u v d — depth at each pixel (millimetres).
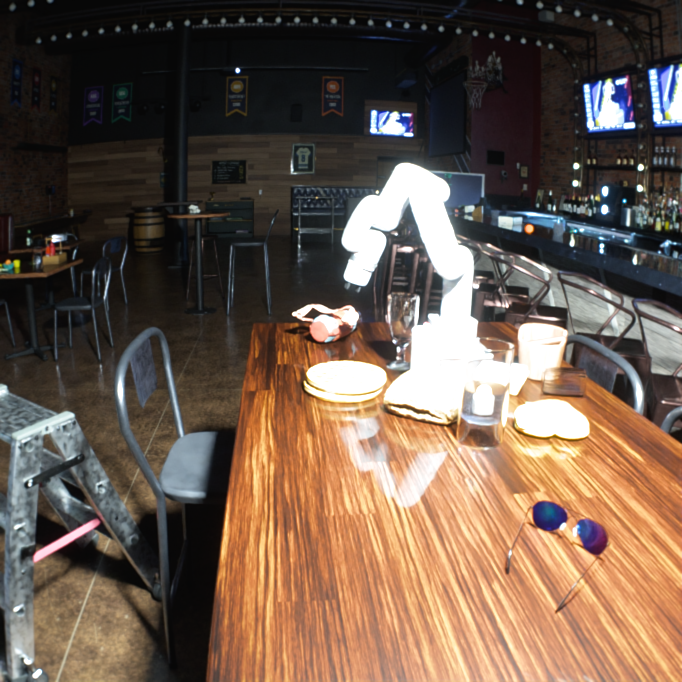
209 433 1707
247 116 13586
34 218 11441
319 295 7027
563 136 9462
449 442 1053
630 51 6951
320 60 13384
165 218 14025
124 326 5439
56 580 1824
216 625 574
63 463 1430
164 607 1446
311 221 12843
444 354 1560
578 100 8245
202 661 1545
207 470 1495
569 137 9242
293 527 777
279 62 13283
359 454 1002
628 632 542
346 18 10269
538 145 10515
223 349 4765
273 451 1004
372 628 582
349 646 553
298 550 724
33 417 1450
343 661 531
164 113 13292
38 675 1282
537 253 4261
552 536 748
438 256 1454
